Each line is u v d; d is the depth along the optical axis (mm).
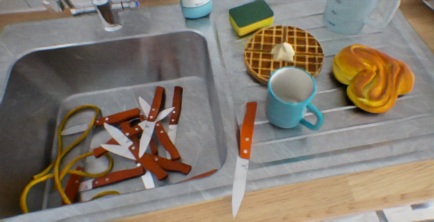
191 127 742
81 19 715
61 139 735
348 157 509
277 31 665
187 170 667
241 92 596
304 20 703
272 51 630
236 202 469
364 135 537
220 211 468
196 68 797
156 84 819
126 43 694
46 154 693
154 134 734
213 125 742
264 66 614
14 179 588
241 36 682
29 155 639
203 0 673
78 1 740
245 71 626
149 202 476
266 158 518
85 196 657
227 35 685
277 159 516
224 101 578
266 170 500
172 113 752
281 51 611
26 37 686
